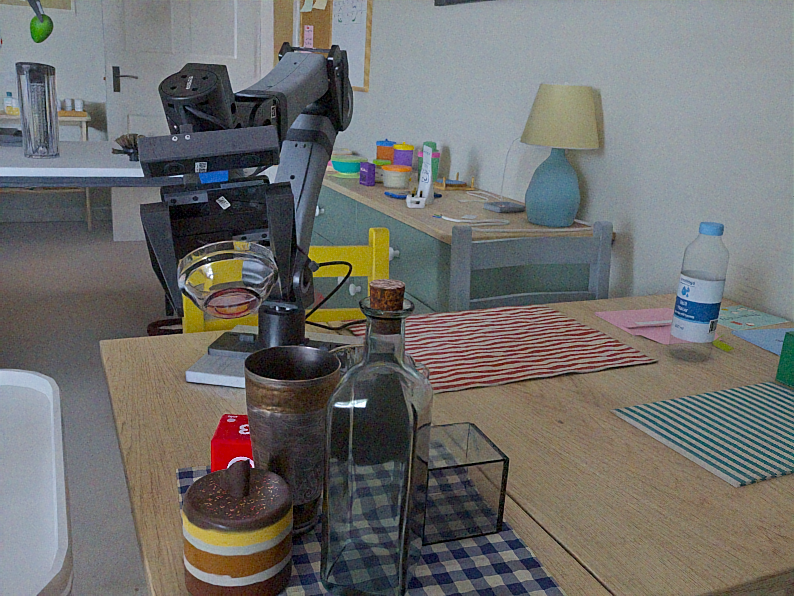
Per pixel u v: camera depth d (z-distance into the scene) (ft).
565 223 6.095
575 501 2.492
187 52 15.361
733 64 4.950
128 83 15.084
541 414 3.126
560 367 3.628
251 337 3.504
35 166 7.994
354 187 7.506
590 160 6.317
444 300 5.750
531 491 2.537
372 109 10.435
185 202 2.346
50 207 17.411
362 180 7.692
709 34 5.111
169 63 15.284
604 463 2.754
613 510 2.453
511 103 7.327
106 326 10.948
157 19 14.984
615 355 3.828
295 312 3.379
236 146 2.270
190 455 2.640
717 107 5.091
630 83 5.828
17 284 12.649
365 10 10.310
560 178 5.980
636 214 5.863
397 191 7.175
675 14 5.371
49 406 2.914
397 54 9.589
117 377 3.243
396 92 9.691
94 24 16.713
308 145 3.404
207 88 2.366
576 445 2.877
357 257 4.602
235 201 2.361
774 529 2.401
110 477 7.045
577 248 5.274
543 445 2.862
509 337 3.999
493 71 7.581
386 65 9.916
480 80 7.817
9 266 13.665
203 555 1.870
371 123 10.499
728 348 4.015
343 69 3.404
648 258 5.776
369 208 6.984
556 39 6.625
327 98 3.454
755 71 4.801
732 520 2.437
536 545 2.244
